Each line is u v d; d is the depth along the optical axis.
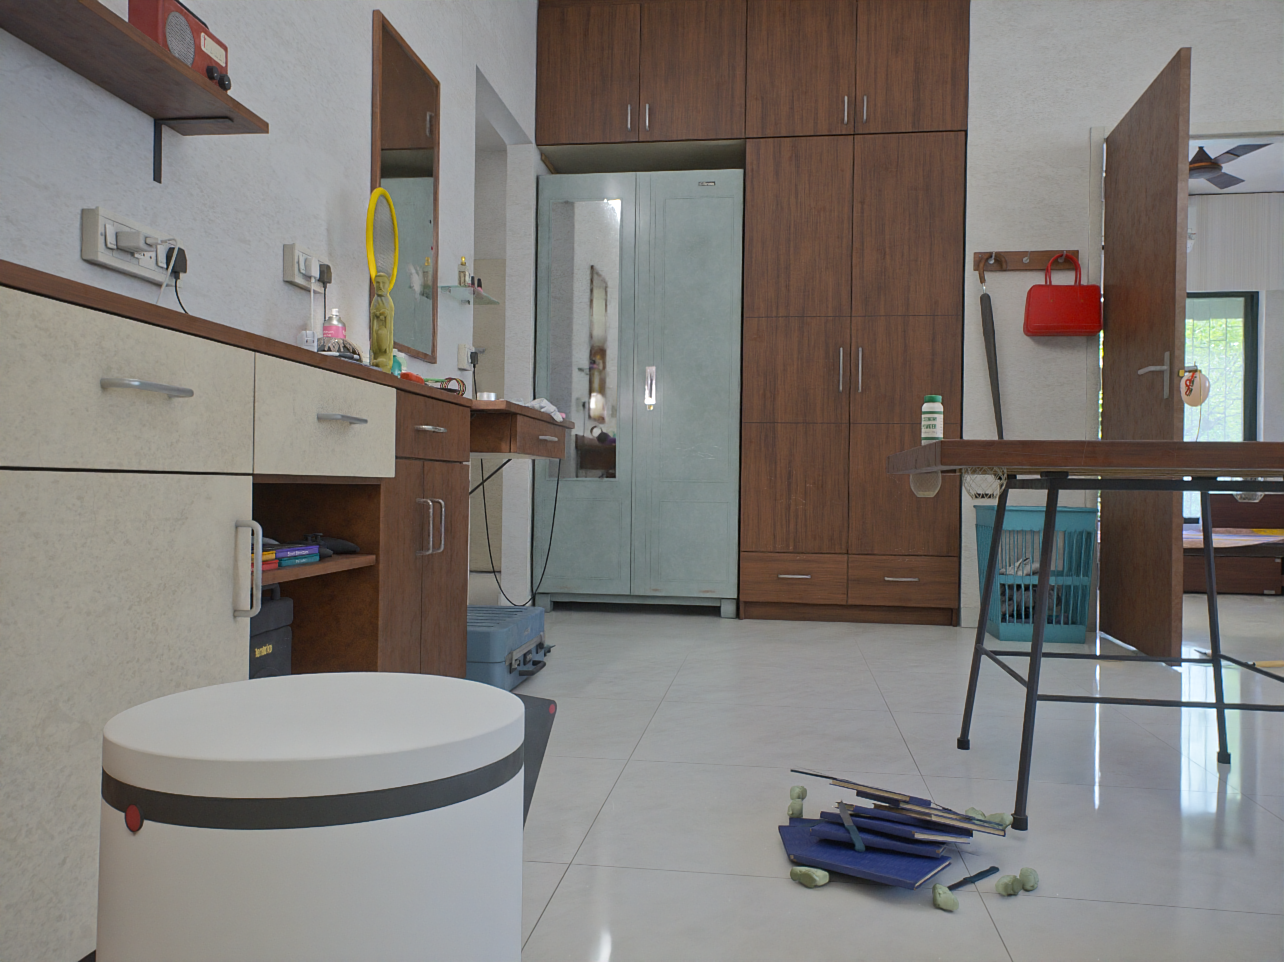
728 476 4.479
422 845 0.576
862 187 4.392
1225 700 2.894
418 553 2.272
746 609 4.495
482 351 6.650
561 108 4.574
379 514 1.909
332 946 0.551
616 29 4.543
